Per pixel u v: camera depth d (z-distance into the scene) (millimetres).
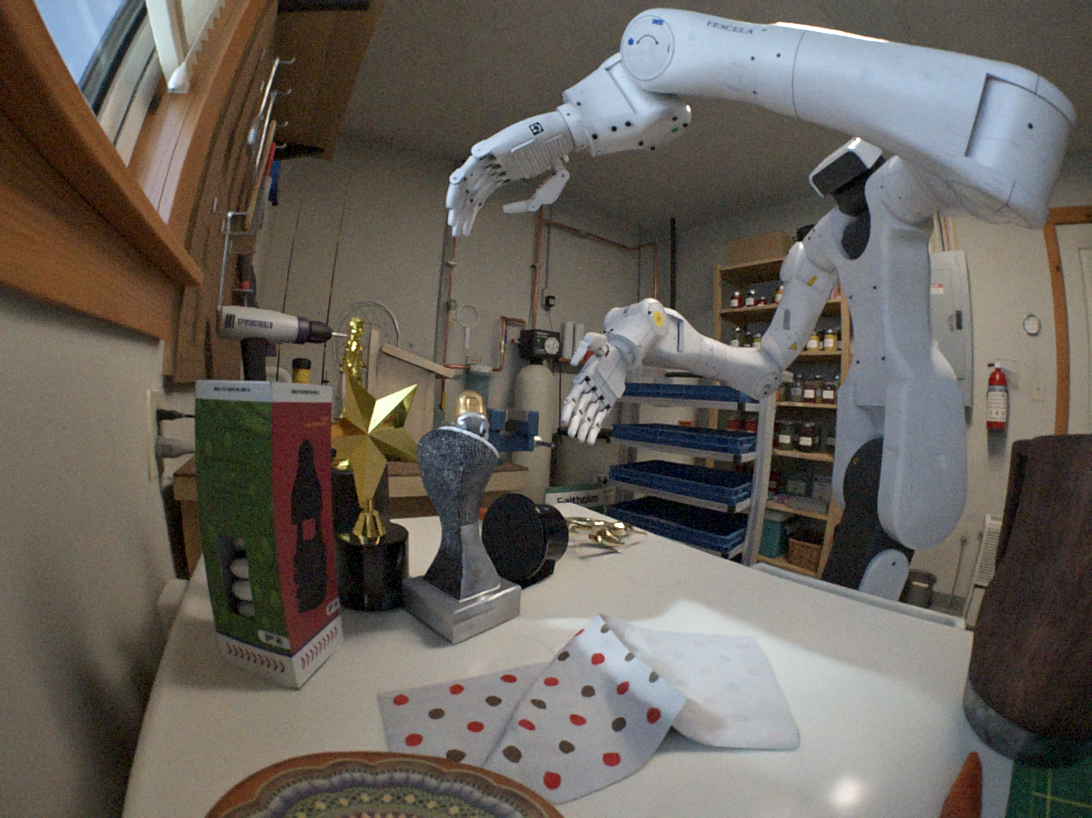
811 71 207
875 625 261
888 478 466
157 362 408
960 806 66
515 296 2636
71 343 196
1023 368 1233
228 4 319
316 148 1096
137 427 346
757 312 2358
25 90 62
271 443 189
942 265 1525
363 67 1431
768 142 1802
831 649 241
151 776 91
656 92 345
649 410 2731
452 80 1578
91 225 182
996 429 1291
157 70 280
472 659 251
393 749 159
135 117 276
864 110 194
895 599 467
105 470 260
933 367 439
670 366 773
